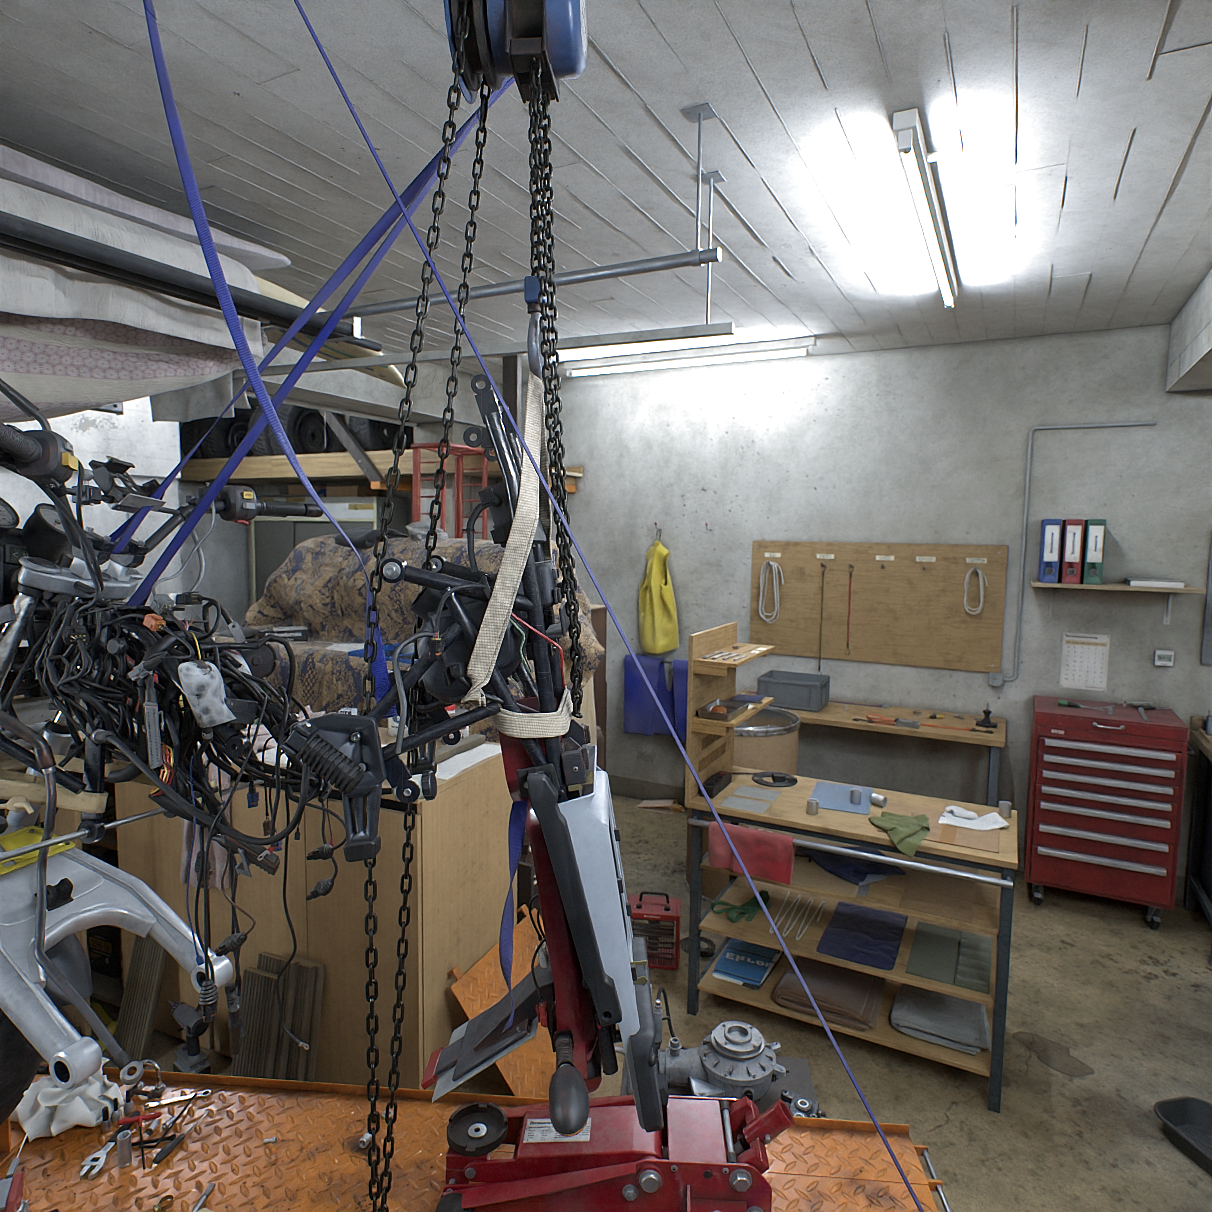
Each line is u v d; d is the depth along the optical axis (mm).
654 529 5138
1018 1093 2574
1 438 1106
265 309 2226
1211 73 1742
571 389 5349
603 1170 1420
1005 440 4152
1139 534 3907
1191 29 1594
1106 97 1843
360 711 3404
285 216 2618
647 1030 1164
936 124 1975
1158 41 1630
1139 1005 3069
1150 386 3841
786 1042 2816
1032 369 4070
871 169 2224
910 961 2704
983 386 4181
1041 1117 2469
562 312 3733
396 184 2364
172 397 3226
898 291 3335
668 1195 1422
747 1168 1410
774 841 2700
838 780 4698
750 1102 1560
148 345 2343
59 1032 1296
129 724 1459
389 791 1135
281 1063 2393
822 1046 2797
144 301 2082
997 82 1790
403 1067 2382
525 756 1180
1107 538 3971
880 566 4481
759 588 4823
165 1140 1630
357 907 2403
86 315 1996
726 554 4920
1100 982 3224
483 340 4310
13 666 1509
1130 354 3869
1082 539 4022
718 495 4916
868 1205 1502
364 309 2470
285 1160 1590
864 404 4469
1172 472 3826
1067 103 1871
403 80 1814
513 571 1108
